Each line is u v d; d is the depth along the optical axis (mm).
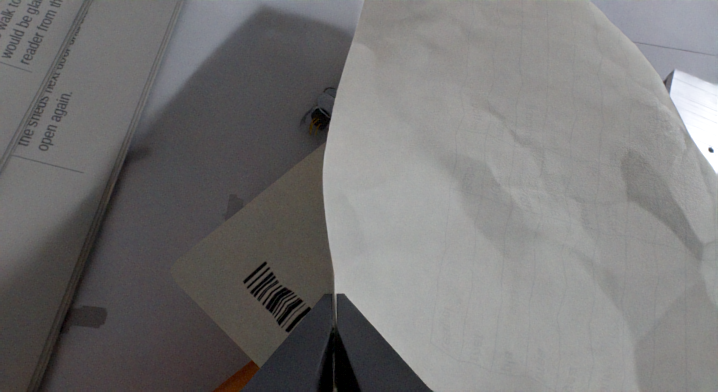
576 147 184
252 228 194
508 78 196
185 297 242
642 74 201
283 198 201
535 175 178
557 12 215
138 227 248
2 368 221
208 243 189
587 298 162
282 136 270
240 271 186
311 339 103
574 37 208
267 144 268
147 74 266
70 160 249
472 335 148
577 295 162
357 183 154
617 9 320
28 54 259
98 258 242
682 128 191
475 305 153
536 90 194
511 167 178
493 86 194
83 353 230
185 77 273
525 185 175
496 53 202
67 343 231
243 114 271
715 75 315
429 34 205
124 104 260
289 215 197
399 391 87
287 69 282
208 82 274
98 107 258
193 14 284
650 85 198
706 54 319
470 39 205
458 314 150
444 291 151
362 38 200
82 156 250
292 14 292
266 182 262
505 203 171
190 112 268
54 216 241
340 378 108
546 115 189
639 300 165
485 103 189
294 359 96
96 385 227
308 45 287
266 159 266
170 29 277
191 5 286
